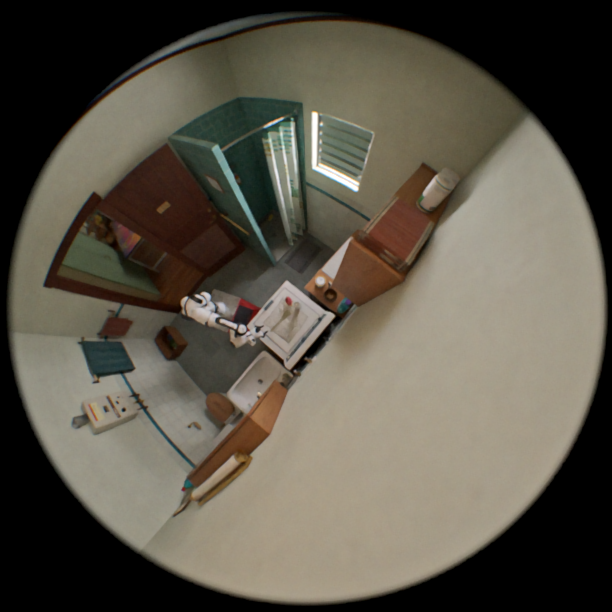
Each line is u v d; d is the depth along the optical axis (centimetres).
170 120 70.7
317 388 60.9
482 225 25.7
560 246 6.1
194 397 209.0
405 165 87.2
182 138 77.8
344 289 115.4
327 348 114.4
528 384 6.2
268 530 13.6
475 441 7.6
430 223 59.3
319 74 53.3
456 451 8.4
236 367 241.2
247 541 12.5
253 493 27.6
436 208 70.0
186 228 162.2
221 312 161.7
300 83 64.7
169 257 280.9
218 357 244.3
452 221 47.7
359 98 60.6
